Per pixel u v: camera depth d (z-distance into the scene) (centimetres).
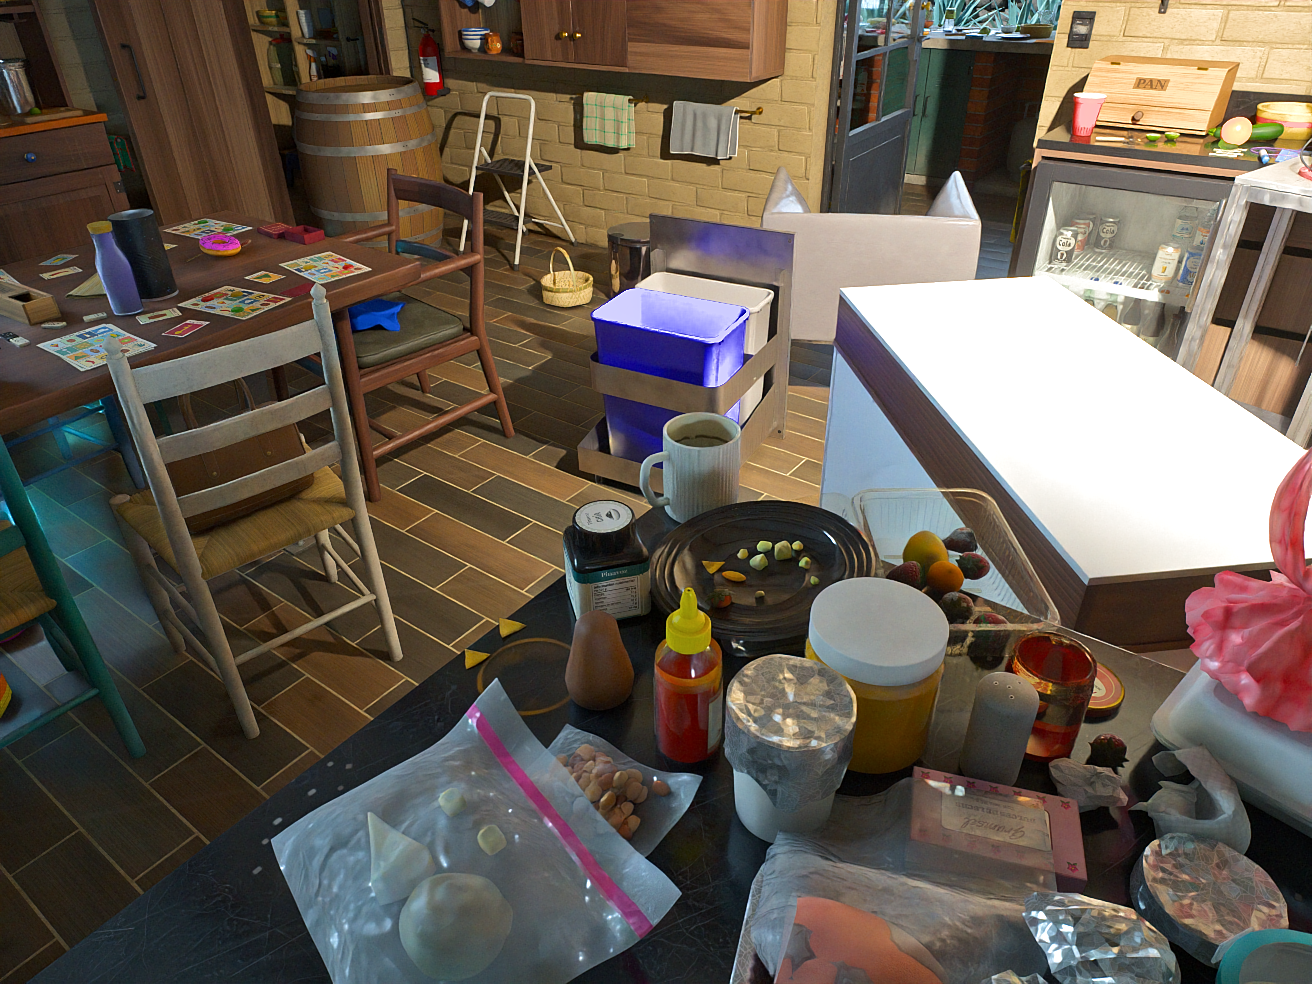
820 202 421.1
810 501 276.3
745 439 283.8
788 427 317.0
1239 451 128.2
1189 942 57.4
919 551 96.7
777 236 272.6
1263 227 260.3
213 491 170.3
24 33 363.7
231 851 69.0
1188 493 119.1
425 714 80.6
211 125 425.4
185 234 267.0
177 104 405.8
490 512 274.3
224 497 171.8
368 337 273.6
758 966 57.1
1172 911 58.4
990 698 68.6
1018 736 68.9
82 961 61.8
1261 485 120.5
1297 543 63.6
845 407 191.8
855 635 70.1
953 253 283.3
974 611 91.3
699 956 61.3
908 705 69.6
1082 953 48.9
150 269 215.7
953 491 139.8
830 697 65.8
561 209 503.9
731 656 86.3
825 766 62.8
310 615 234.4
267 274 234.7
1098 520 114.2
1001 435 133.4
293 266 239.6
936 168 591.2
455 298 434.0
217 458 183.7
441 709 81.1
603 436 296.3
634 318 287.1
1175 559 107.0
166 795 186.2
